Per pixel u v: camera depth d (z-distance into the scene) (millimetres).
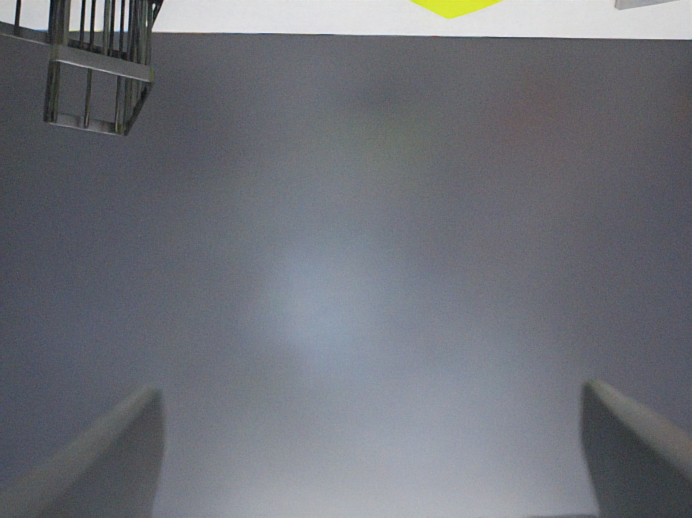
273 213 657
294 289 644
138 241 643
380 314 645
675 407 646
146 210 650
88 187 650
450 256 660
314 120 677
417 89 691
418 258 658
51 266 634
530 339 650
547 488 625
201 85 677
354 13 651
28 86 665
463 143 683
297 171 666
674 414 645
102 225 644
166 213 650
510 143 686
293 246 652
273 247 651
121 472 76
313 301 643
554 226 672
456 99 691
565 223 674
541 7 645
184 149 663
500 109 692
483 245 664
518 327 651
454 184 674
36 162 652
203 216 652
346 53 693
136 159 658
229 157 665
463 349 644
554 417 637
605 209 679
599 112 699
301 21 666
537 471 627
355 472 617
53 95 428
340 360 635
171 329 630
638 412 76
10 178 647
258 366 629
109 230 644
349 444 621
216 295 639
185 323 632
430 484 619
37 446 604
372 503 612
